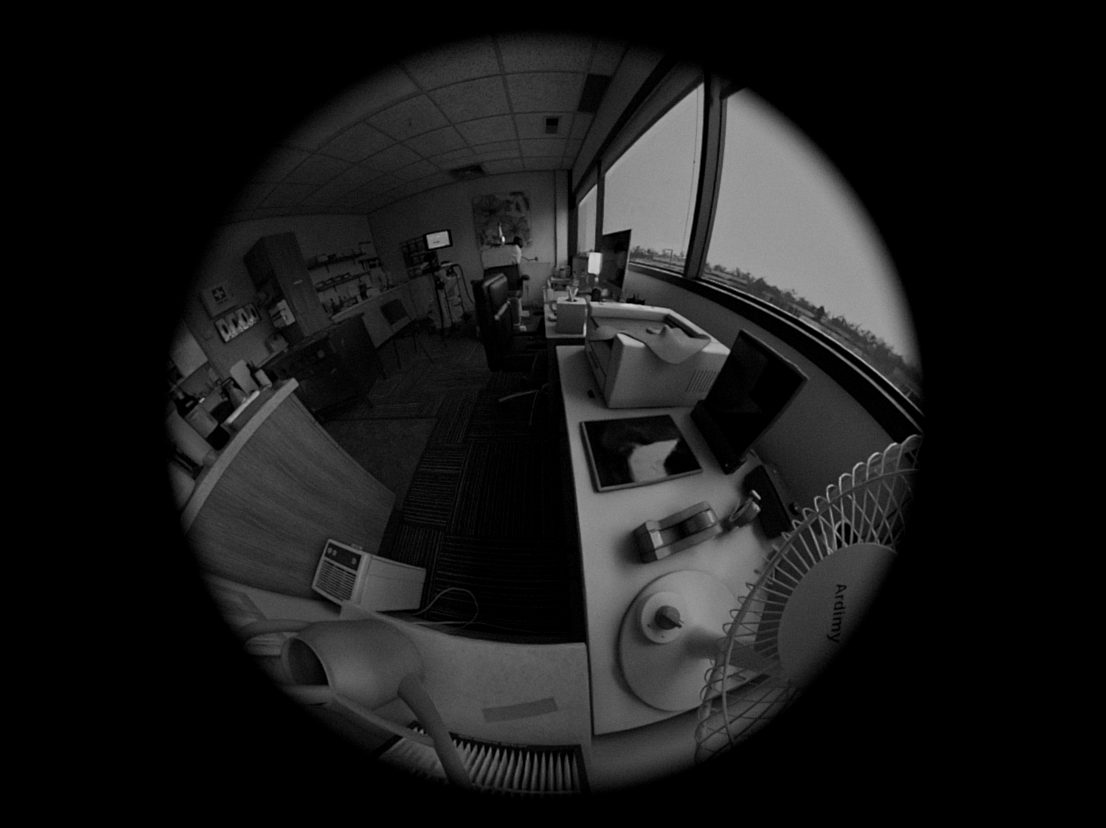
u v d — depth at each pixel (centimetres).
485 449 129.6
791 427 28.2
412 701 6.0
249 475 22.2
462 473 116.2
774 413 22.6
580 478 36.6
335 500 53.5
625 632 17.0
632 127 53.1
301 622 7.2
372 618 14.3
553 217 267.6
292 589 24.3
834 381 17.1
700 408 42.6
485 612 63.1
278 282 88.6
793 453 27.3
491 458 124.4
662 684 10.4
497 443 133.1
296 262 101.3
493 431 141.0
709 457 37.4
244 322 75.2
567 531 73.9
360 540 61.2
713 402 38.7
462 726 6.7
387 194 173.0
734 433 32.3
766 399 24.2
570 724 7.6
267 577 18.2
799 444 25.9
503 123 87.1
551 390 97.9
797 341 24.2
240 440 20.6
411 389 184.9
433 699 8.6
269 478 28.6
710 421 39.1
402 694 6.5
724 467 34.0
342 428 145.4
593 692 12.1
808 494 21.9
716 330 51.8
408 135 70.9
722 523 26.7
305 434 44.1
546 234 289.8
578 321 74.8
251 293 75.8
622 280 90.8
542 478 113.6
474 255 310.2
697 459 36.2
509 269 252.2
